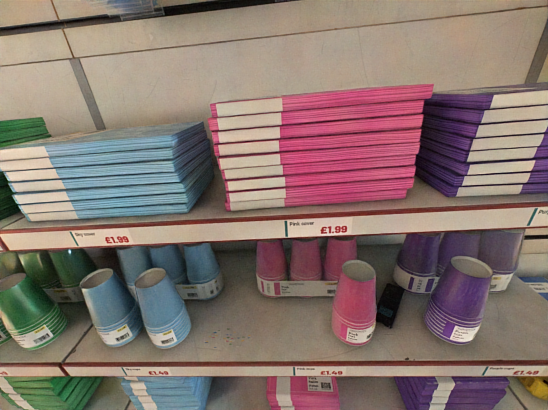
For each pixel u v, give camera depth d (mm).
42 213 365
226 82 519
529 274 725
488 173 310
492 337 423
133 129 420
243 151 310
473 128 287
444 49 475
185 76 517
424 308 488
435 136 357
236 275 625
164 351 451
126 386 519
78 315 547
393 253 652
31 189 351
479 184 319
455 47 473
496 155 302
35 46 504
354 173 320
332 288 517
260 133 300
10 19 484
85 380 619
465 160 307
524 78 492
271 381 544
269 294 541
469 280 368
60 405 576
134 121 566
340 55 488
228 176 324
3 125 398
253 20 467
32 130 446
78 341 488
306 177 322
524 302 481
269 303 533
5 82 539
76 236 351
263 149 307
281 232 333
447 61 484
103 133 400
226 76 514
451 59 483
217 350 444
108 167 328
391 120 287
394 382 612
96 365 438
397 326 457
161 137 310
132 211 356
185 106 546
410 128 291
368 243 698
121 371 443
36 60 516
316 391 518
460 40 468
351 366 404
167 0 459
